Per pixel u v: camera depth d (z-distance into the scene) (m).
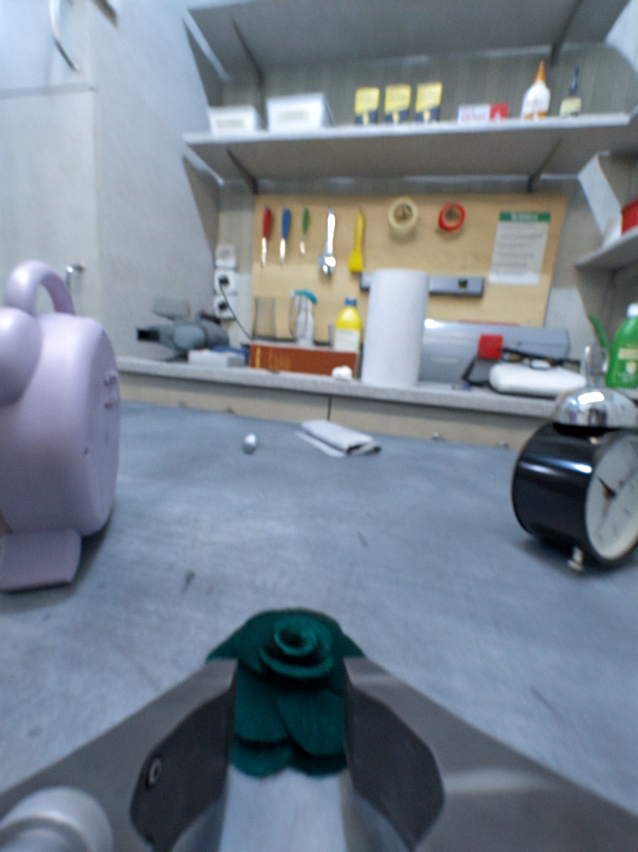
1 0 0.804
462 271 1.176
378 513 0.324
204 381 0.850
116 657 0.157
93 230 0.849
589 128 0.864
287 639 0.154
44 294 0.910
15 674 0.145
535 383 0.717
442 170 1.110
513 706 0.150
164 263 1.095
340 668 0.145
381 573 0.234
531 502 0.267
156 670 0.152
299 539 0.268
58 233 0.872
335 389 0.760
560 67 1.054
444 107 1.136
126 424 0.570
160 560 0.228
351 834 0.105
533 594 0.226
